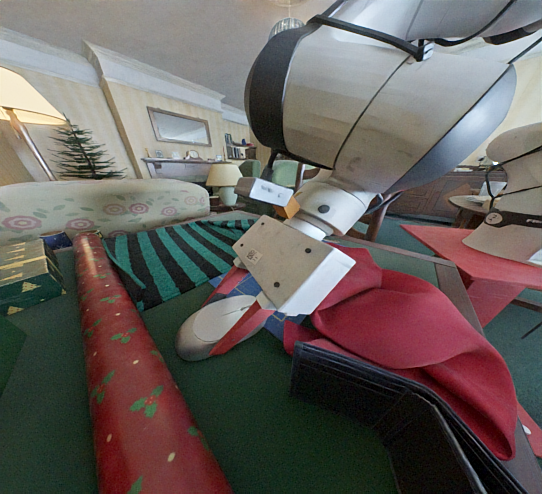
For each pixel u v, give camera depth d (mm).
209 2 1303
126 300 205
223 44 1738
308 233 175
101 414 107
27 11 1377
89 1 1295
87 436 118
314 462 108
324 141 116
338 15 117
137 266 322
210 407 133
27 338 187
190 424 106
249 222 594
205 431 121
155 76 2220
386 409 102
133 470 85
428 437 81
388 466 106
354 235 717
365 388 100
